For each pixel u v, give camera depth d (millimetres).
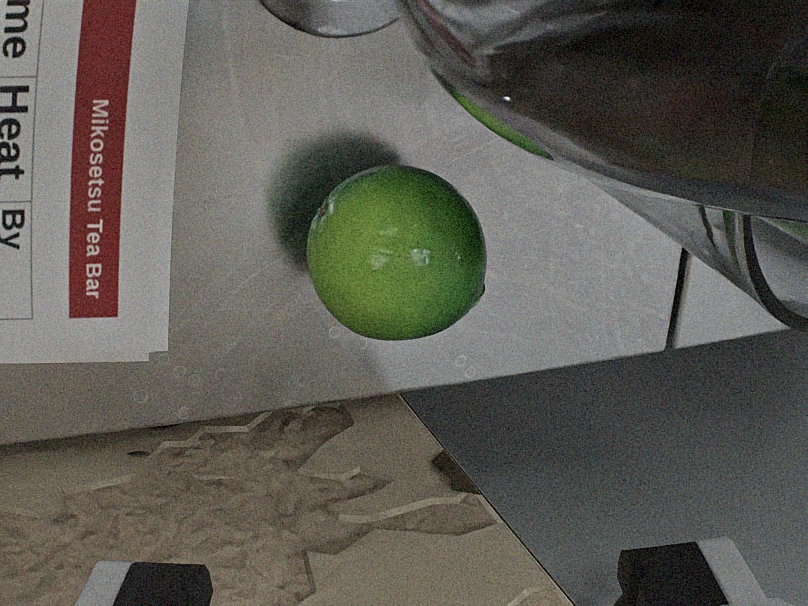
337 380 333
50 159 238
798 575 435
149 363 301
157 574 106
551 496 504
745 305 404
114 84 237
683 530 476
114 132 243
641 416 595
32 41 223
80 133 239
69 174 242
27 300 250
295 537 276
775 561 448
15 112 228
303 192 299
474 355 353
